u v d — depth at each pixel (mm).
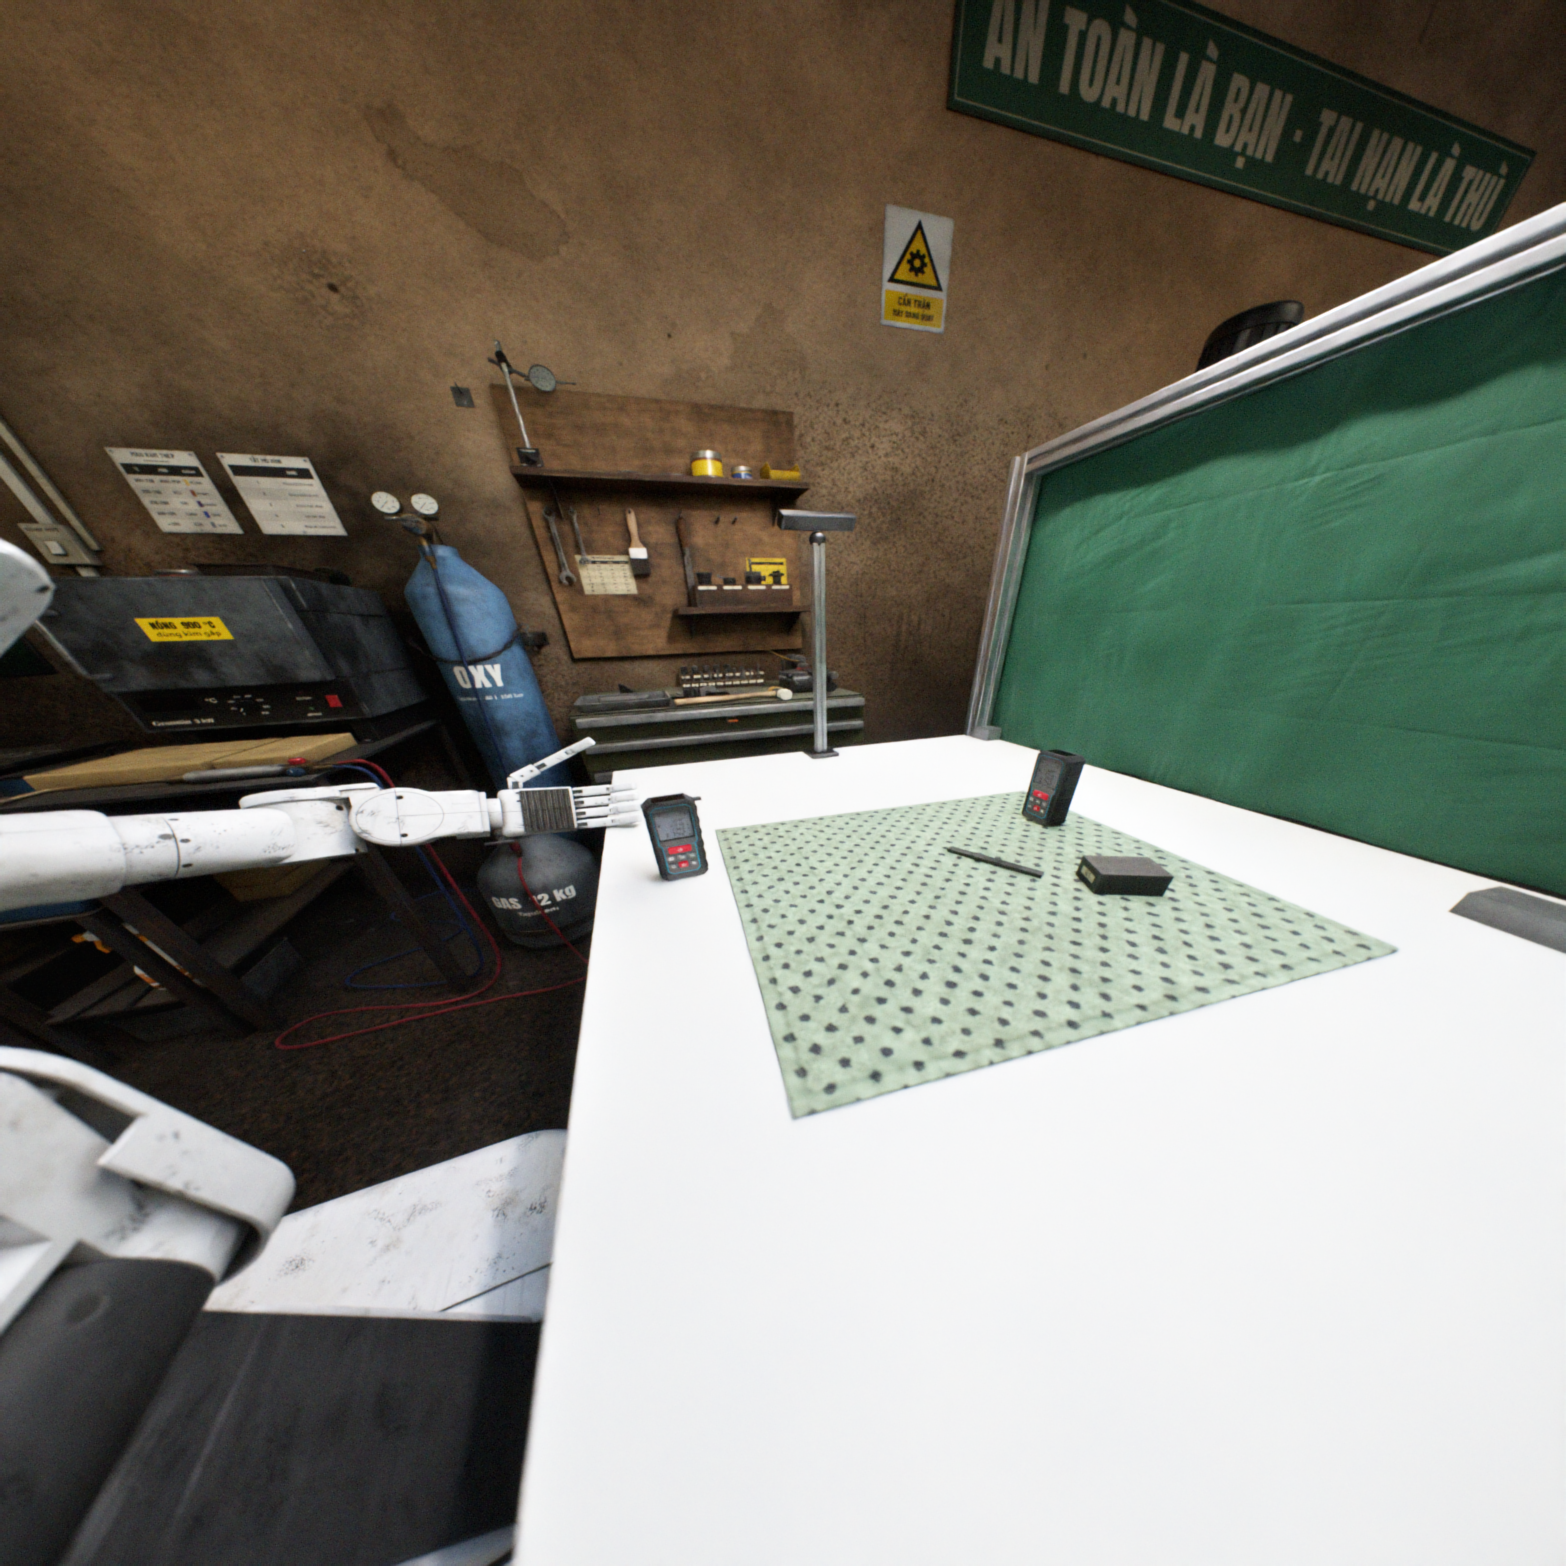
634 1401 159
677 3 914
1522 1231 194
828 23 978
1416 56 1293
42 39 761
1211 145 1261
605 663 1509
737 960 369
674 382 1202
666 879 488
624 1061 285
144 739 1270
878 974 345
